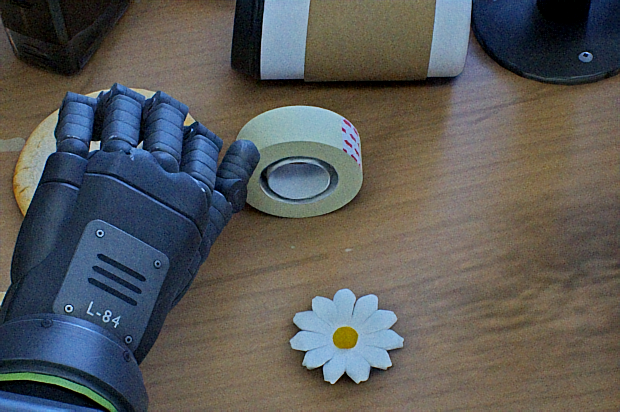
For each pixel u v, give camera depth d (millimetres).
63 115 542
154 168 531
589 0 683
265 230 634
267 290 615
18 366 472
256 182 615
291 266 622
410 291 612
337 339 587
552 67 676
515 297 607
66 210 515
